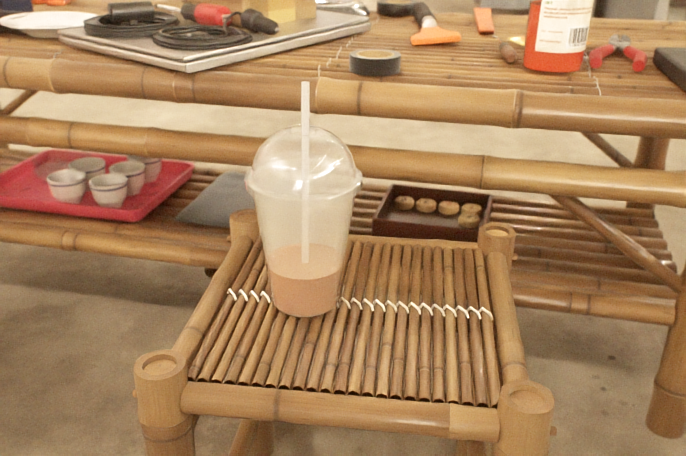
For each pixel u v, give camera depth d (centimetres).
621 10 292.7
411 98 75.1
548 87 75.8
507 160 78.4
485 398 50.5
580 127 72.4
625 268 99.4
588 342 110.4
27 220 112.9
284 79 78.4
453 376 52.6
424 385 51.6
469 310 61.4
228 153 84.6
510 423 47.5
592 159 186.0
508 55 84.1
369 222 112.2
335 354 55.1
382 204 110.5
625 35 95.3
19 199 113.0
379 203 119.0
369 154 81.1
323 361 54.5
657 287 94.4
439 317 59.9
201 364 54.1
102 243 100.6
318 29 95.0
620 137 202.8
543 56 80.0
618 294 92.6
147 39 86.5
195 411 51.0
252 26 90.0
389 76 79.5
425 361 54.2
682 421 90.1
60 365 104.0
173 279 127.1
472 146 195.0
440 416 48.9
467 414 48.9
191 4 96.8
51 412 94.8
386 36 102.7
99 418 93.7
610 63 86.5
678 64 76.0
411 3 117.1
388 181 170.9
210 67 80.9
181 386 50.8
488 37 101.7
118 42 84.6
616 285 94.9
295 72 81.5
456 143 197.2
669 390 88.5
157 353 52.2
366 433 91.4
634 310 86.0
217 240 106.4
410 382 51.9
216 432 91.4
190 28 89.7
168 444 52.0
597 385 100.8
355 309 60.9
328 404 49.9
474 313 60.5
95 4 126.1
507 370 53.5
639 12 292.0
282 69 82.2
